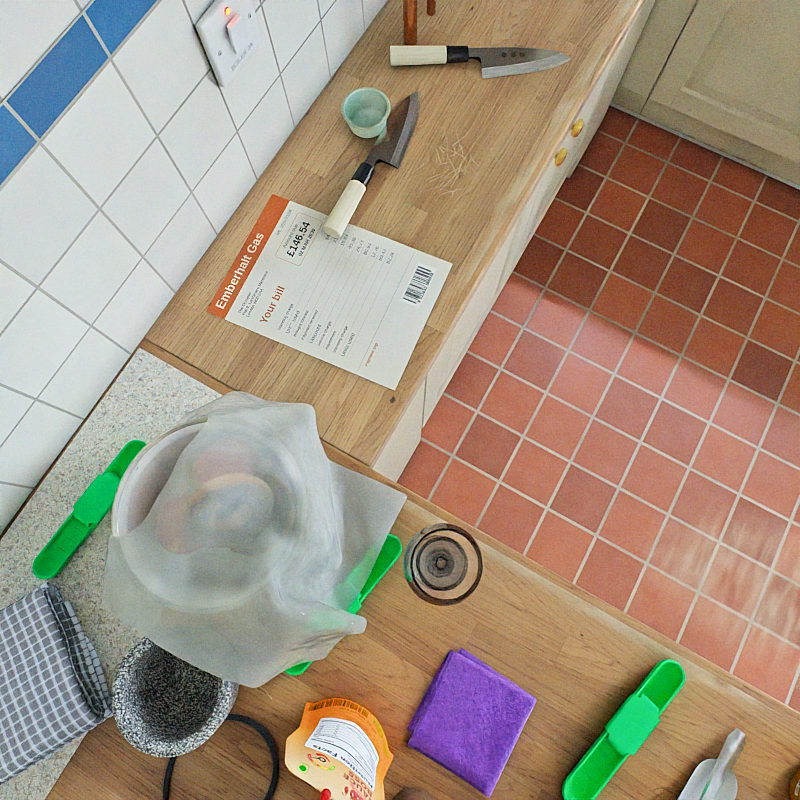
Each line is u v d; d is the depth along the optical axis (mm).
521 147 914
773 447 1705
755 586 1606
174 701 693
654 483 1681
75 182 601
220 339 837
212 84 711
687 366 1771
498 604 741
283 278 859
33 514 774
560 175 1577
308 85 902
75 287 672
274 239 876
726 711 707
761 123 1724
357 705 699
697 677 717
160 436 687
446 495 1678
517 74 950
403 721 708
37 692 654
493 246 870
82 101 562
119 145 629
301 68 863
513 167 905
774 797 683
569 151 1474
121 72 586
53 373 709
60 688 655
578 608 739
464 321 1233
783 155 1775
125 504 674
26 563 758
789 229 1886
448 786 689
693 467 1692
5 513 756
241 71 747
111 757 701
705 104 1760
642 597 1602
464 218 883
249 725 702
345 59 961
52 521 771
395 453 1294
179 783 693
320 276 860
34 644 673
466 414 1739
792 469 1688
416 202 891
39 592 692
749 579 1611
